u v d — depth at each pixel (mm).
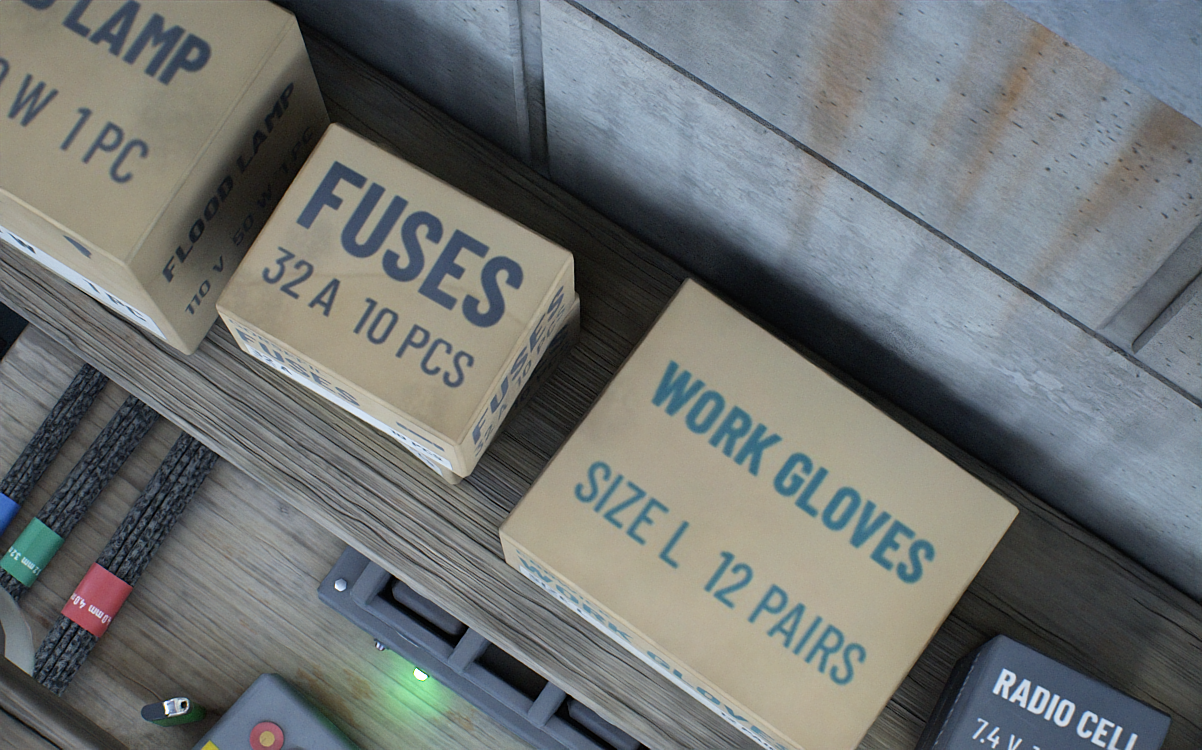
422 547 834
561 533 765
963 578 763
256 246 738
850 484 770
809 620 759
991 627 829
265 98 765
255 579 1403
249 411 847
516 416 847
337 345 730
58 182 732
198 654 1390
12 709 422
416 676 1388
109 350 852
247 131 766
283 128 802
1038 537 837
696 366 780
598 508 768
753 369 780
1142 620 830
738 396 778
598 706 821
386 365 728
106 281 785
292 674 1388
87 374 1417
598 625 813
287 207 741
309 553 1407
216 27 746
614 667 824
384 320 732
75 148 735
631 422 775
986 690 733
